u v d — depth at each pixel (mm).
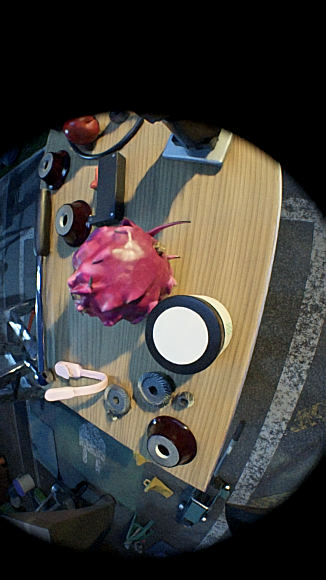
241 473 971
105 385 326
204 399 254
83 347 382
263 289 197
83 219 311
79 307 213
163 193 242
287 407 810
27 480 2896
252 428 914
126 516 1631
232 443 804
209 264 225
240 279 209
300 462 787
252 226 192
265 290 198
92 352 369
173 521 1308
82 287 190
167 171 233
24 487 2798
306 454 769
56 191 364
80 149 312
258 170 175
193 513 1017
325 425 714
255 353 866
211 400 249
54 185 351
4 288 2320
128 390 330
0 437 3634
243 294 209
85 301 208
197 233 227
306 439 769
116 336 328
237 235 202
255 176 179
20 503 3832
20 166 1802
